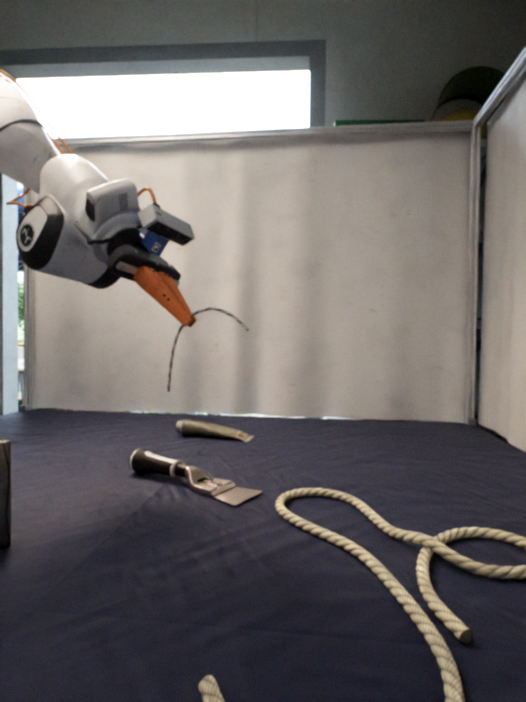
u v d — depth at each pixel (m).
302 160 1.313
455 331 1.276
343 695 0.299
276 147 1.334
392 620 0.379
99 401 1.406
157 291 0.609
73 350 1.414
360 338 1.312
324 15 1.724
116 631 0.361
